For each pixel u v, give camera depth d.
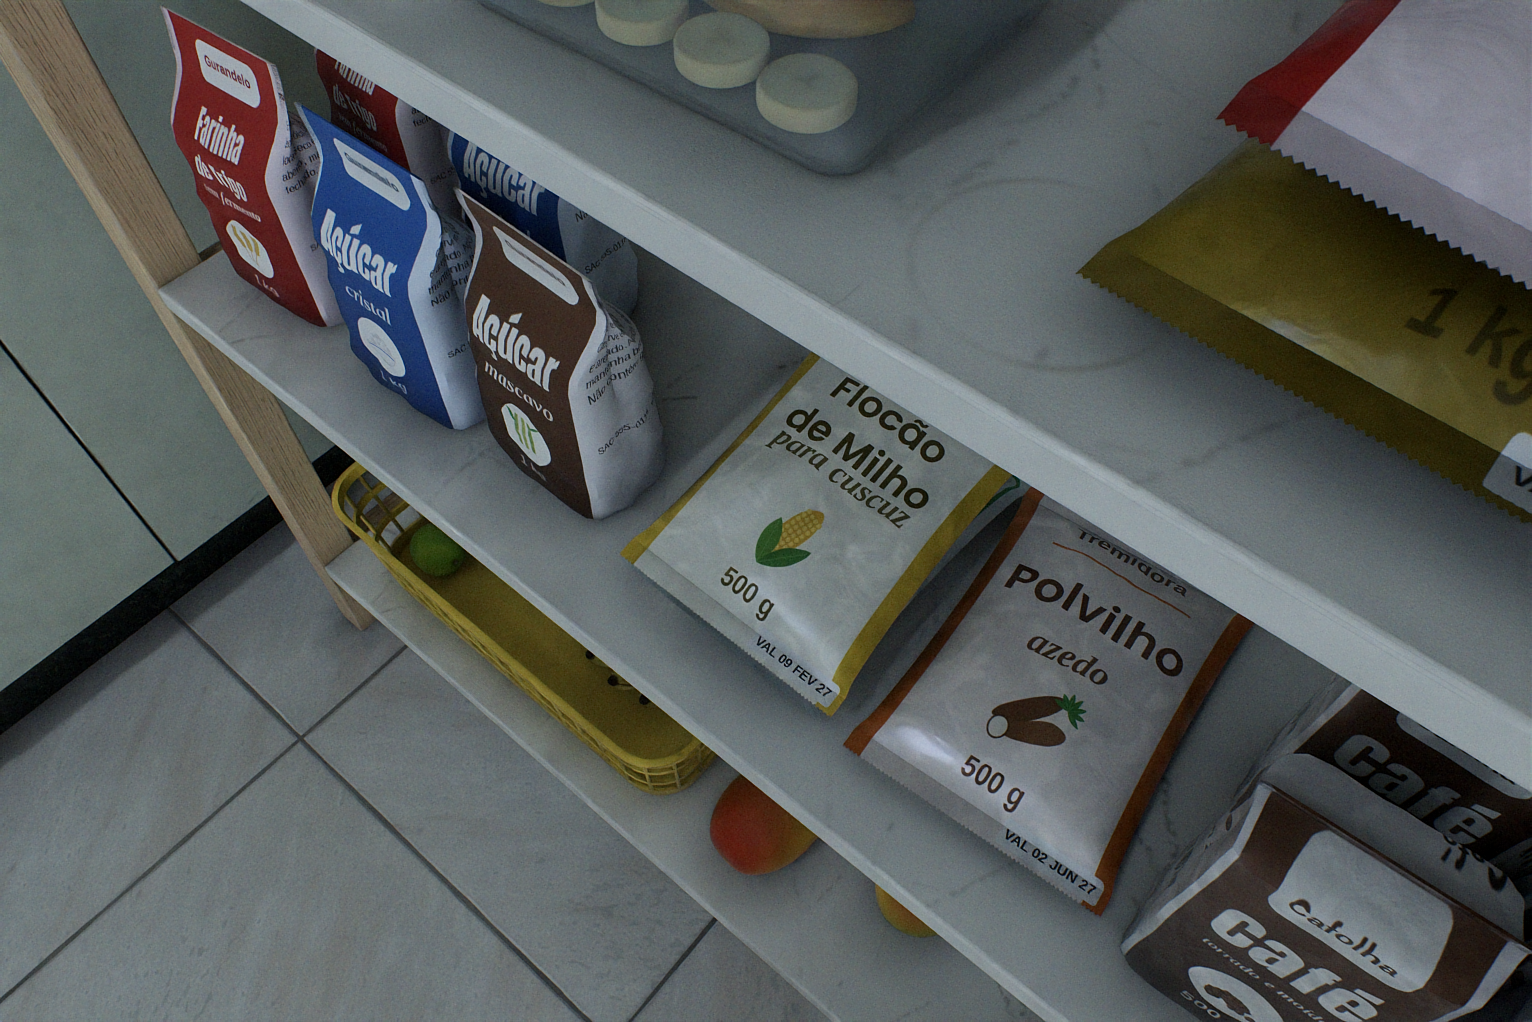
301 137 0.669
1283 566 0.243
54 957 1.026
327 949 1.032
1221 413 0.268
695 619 0.628
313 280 0.731
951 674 0.589
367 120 0.734
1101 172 0.319
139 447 1.016
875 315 0.286
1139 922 0.520
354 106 0.733
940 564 0.647
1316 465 0.259
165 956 1.027
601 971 1.022
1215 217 0.269
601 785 0.979
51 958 1.025
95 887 1.062
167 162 0.888
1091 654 0.589
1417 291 0.248
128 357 0.956
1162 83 0.343
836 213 0.308
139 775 1.126
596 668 1.039
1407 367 0.247
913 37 0.356
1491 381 0.239
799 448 0.620
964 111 0.334
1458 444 0.241
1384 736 0.461
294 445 0.985
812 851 0.947
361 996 1.009
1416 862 0.400
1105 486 0.259
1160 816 0.579
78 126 0.691
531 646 1.052
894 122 0.331
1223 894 0.428
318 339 0.766
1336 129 0.215
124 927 1.041
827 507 0.605
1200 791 0.587
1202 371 0.275
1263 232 0.264
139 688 1.181
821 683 0.589
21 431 0.916
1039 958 0.538
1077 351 0.279
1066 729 0.566
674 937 1.040
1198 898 0.445
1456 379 0.243
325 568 1.106
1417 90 0.210
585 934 1.041
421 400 0.703
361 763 1.135
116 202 0.737
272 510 1.281
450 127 0.355
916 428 0.624
